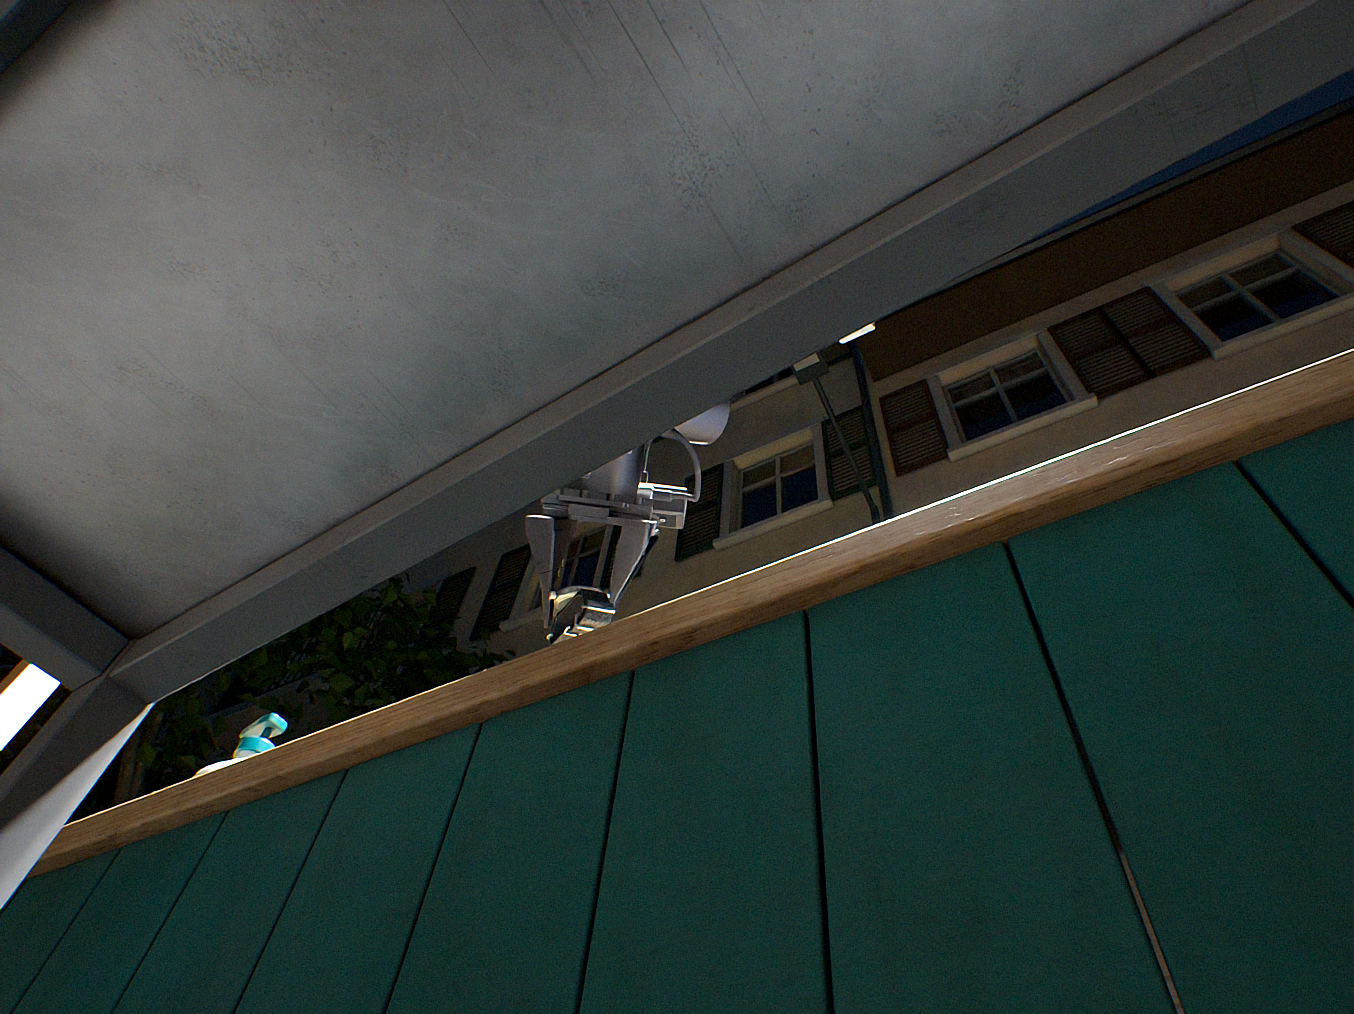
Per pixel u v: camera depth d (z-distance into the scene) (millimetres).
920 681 391
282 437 472
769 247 400
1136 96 328
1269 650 323
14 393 461
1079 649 364
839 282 374
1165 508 400
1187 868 280
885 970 301
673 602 504
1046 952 281
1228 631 337
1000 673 374
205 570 532
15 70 366
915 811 343
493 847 442
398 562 478
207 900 527
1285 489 376
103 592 546
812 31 347
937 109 363
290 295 422
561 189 388
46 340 441
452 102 368
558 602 613
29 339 441
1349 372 389
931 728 369
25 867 465
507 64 358
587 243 402
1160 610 359
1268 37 314
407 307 424
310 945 452
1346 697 297
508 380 446
